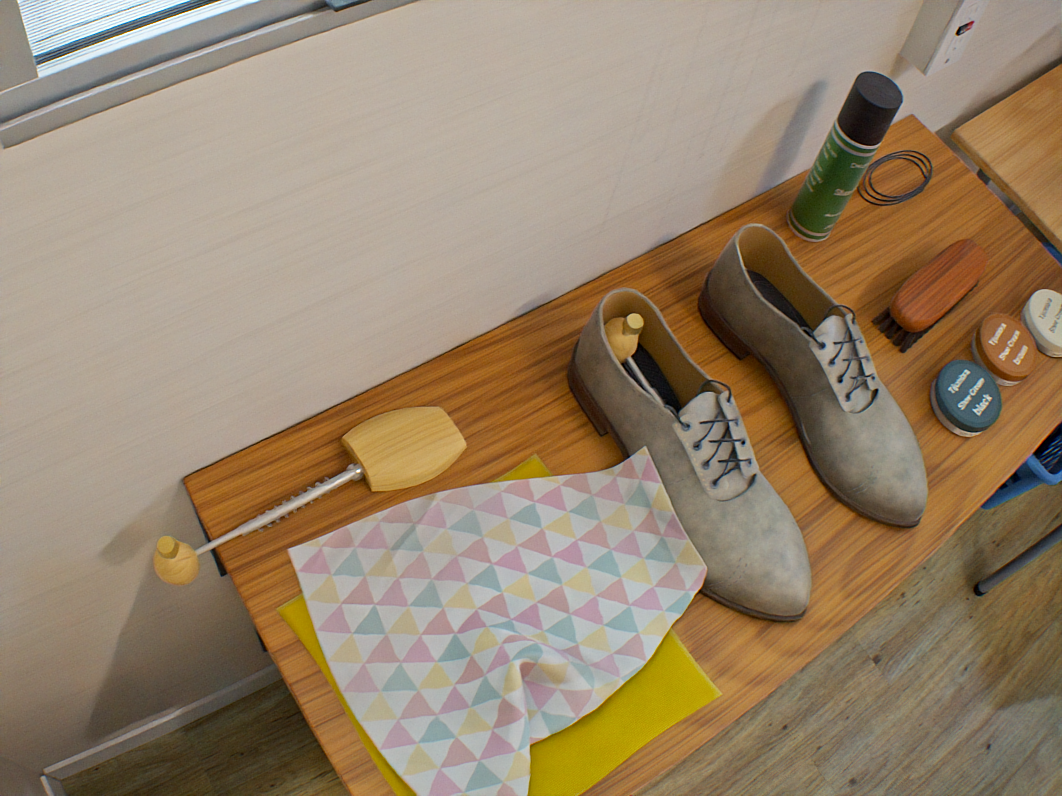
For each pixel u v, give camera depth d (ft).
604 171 2.499
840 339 2.500
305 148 1.810
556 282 2.843
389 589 2.324
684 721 2.133
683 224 3.046
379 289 2.333
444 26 1.762
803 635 2.266
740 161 2.932
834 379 2.463
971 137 3.755
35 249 1.616
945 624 4.782
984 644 4.686
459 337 2.766
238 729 4.419
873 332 2.866
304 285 2.148
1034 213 3.515
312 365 2.433
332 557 2.372
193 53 1.504
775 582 2.213
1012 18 3.484
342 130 1.829
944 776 4.212
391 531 2.420
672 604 2.289
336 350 2.442
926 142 3.425
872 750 4.346
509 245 2.518
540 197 2.419
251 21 1.540
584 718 2.137
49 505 2.259
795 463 2.579
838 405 2.475
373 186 2.013
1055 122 3.878
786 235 3.095
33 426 1.987
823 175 2.873
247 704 4.503
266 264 2.014
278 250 2.001
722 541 2.270
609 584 2.344
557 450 2.590
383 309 2.414
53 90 1.422
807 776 4.282
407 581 2.339
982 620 4.781
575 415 2.658
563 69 2.062
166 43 1.479
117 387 2.050
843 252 3.062
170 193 1.702
